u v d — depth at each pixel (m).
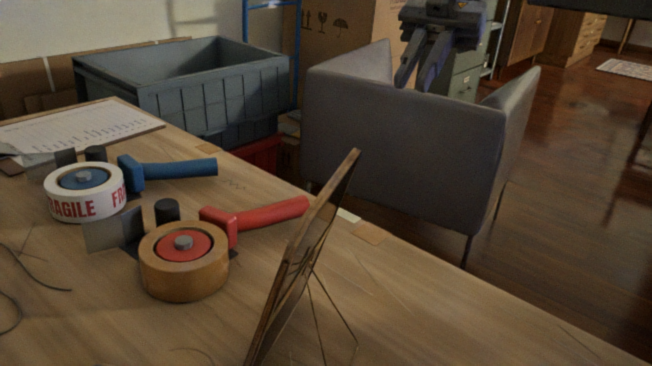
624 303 1.790
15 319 0.552
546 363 0.546
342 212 0.796
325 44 2.439
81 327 0.548
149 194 0.807
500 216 2.276
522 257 2.001
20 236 0.686
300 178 2.279
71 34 1.818
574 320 1.694
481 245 2.058
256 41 2.532
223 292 0.613
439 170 1.545
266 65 1.681
